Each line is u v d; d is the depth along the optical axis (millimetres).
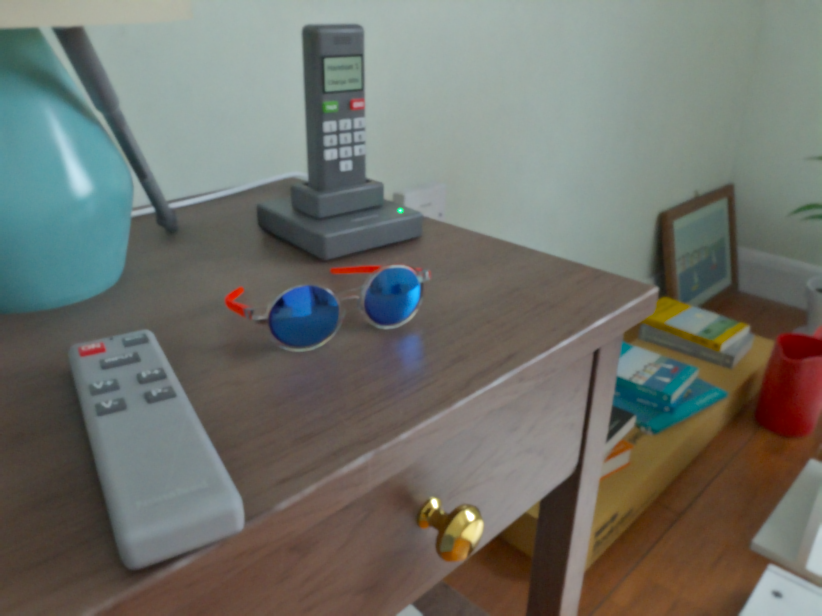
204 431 294
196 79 687
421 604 716
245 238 579
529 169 1156
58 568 245
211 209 654
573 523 557
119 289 476
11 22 322
